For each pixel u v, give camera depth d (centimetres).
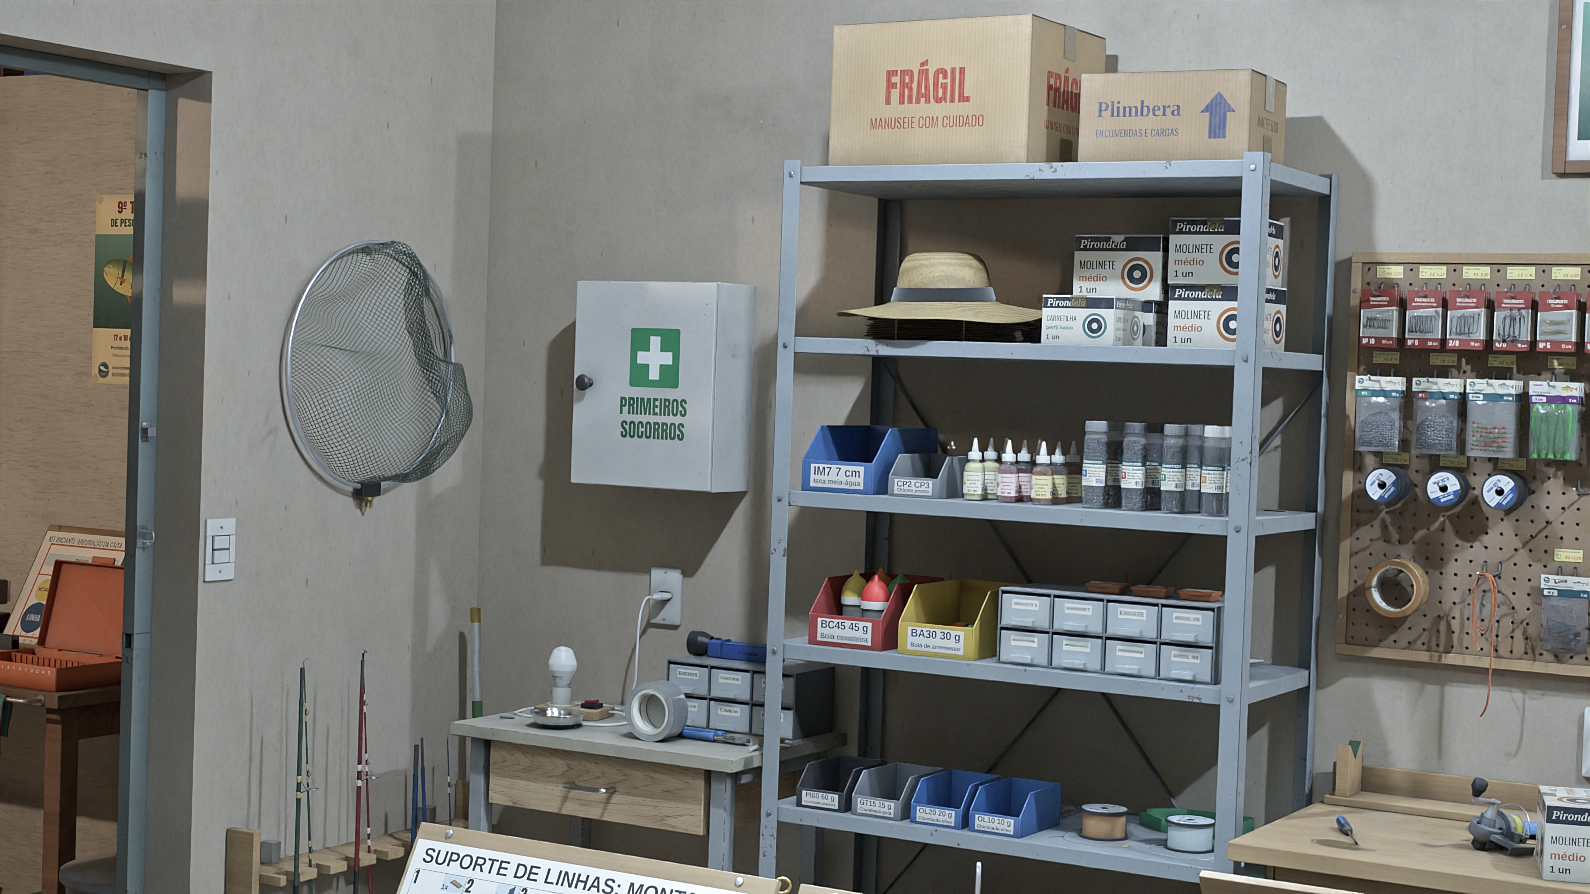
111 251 571.7
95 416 575.2
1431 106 408.6
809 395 472.6
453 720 510.8
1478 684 405.5
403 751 496.7
